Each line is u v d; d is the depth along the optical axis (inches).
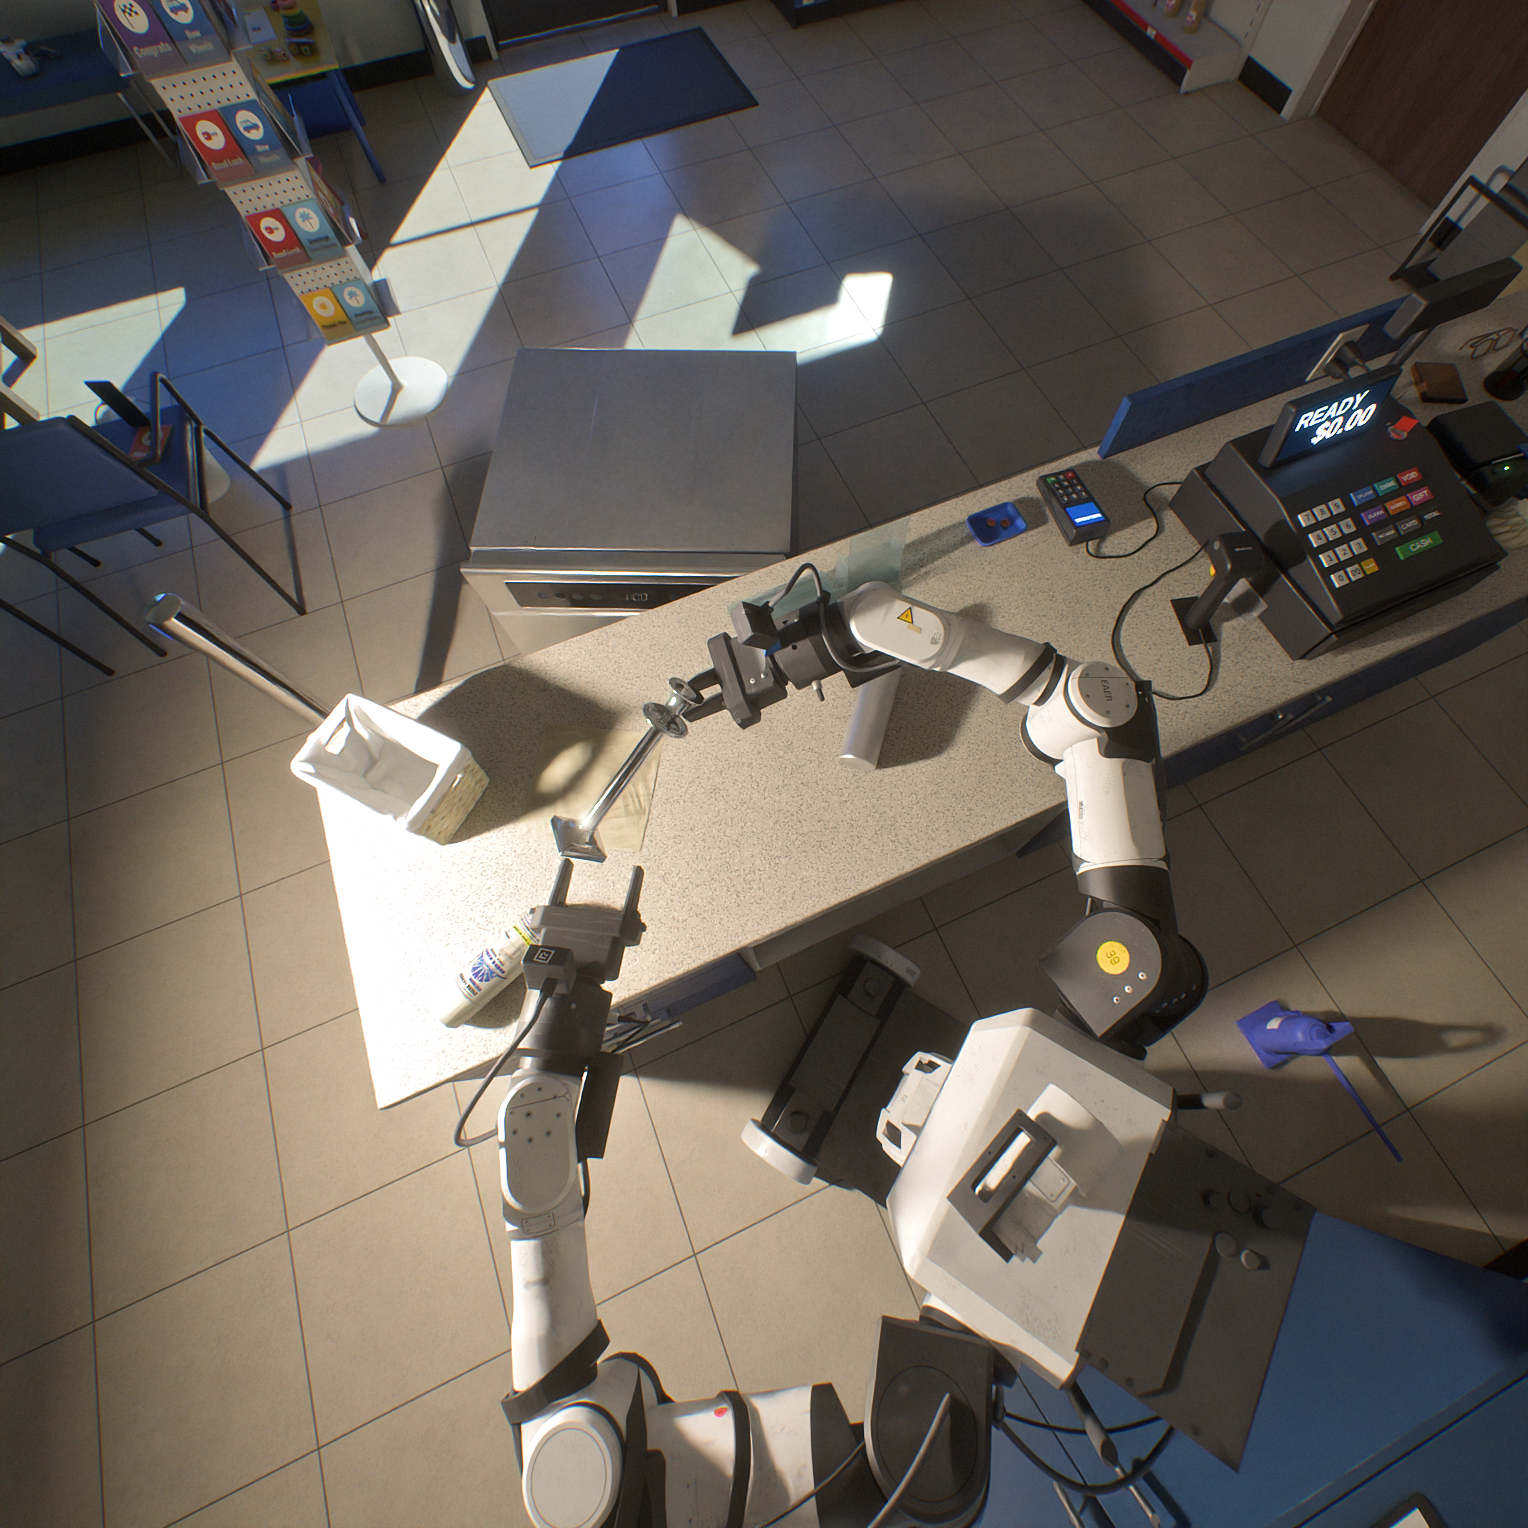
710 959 45.53
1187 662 53.50
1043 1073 25.89
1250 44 140.23
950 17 155.25
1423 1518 36.84
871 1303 68.22
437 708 52.36
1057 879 83.59
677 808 49.35
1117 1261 23.19
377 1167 72.75
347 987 79.41
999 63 148.38
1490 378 64.22
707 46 150.71
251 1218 71.11
